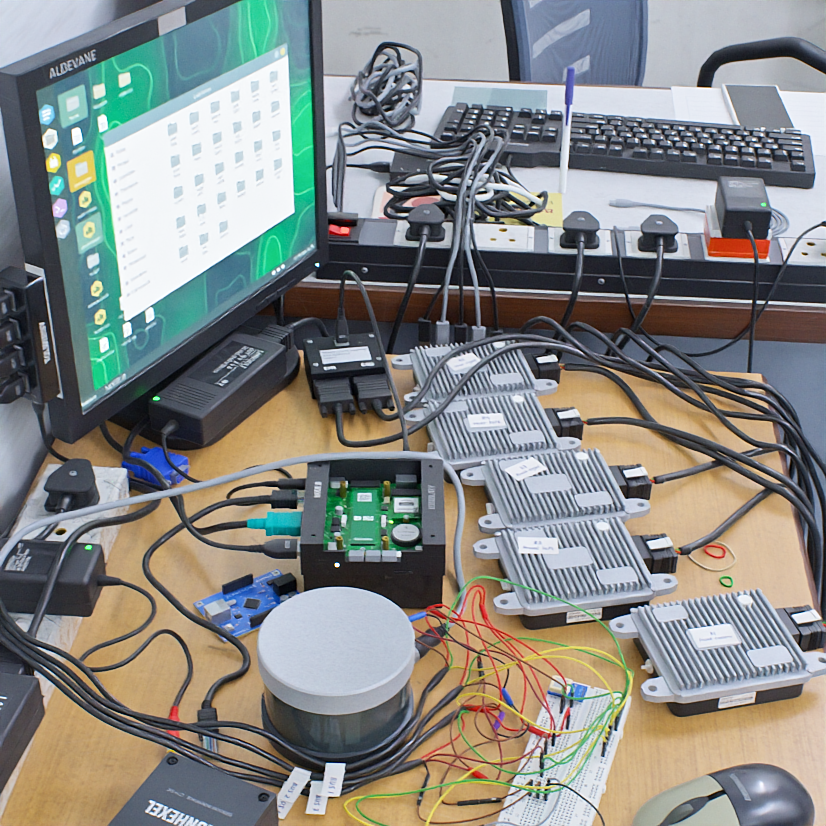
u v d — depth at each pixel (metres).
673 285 1.406
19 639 0.923
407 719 0.939
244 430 1.246
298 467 1.201
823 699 0.980
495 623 1.041
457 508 1.156
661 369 1.322
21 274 1.049
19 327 1.061
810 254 1.396
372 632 0.927
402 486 1.103
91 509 1.046
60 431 1.134
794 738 0.949
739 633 0.990
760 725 0.959
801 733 0.953
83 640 1.022
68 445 1.225
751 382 1.281
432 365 1.282
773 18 3.040
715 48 3.087
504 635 1.030
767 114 1.792
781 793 0.865
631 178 1.650
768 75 3.110
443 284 1.392
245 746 0.903
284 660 0.905
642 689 0.955
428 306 1.427
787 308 1.397
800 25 3.044
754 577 1.087
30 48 1.162
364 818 0.890
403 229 1.433
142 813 0.846
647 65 3.121
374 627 0.931
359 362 1.286
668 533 1.131
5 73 0.968
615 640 0.968
